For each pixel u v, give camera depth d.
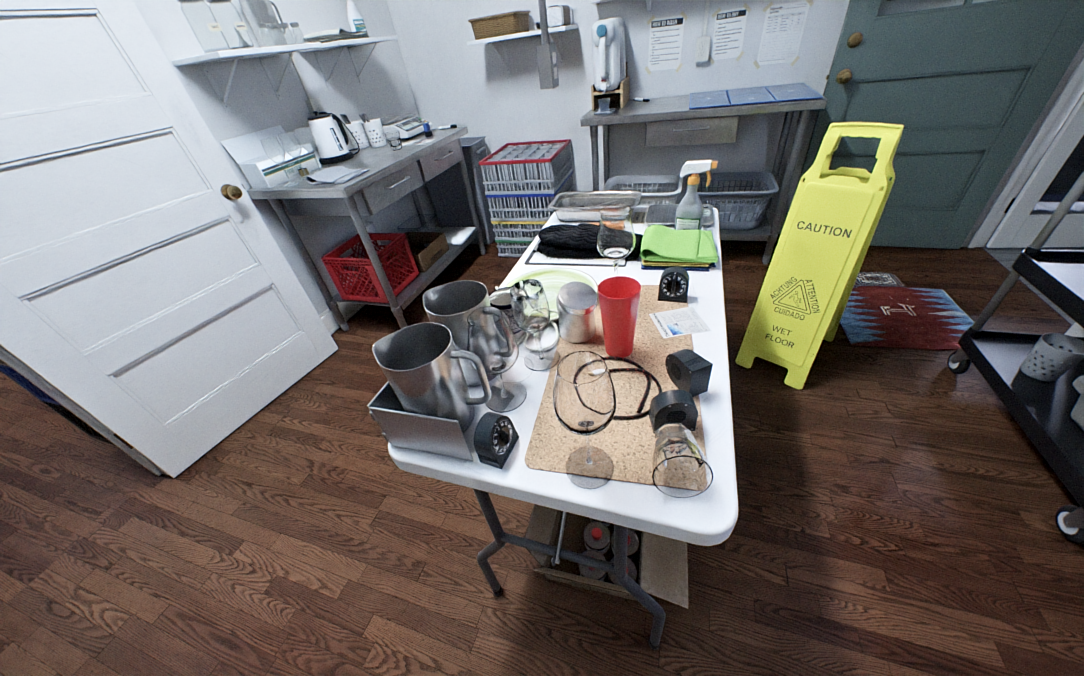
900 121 2.031
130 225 1.390
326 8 2.160
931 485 1.254
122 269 1.401
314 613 1.182
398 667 1.052
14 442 1.970
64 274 1.274
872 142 2.109
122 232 1.376
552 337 0.910
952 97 1.913
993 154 1.978
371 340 2.294
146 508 1.557
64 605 1.294
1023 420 1.220
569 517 1.313
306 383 2.054
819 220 1.357
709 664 0.979
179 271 1.547
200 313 1.626
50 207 1.230
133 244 1.406
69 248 1.273
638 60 2.349
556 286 1.070
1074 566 1.044
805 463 1.365
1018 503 1.181
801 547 1.160
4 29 1.098
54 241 1.245
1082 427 1.158
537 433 0.693
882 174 1.206
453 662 1.046
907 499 1.230
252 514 1.477
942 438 1.376
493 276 2.731
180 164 1.489
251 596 1.243
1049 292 1.180
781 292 1.528
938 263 2.202
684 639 1.024
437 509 1.400
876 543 1.144
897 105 1.997
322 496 1.501
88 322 1.350
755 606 1.061
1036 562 1.061
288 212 2.072
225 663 1.108
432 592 1.187
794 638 0.998
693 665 0.981
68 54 1.205
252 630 1.166
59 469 1.784
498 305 0.844
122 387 1.454
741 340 1.902
